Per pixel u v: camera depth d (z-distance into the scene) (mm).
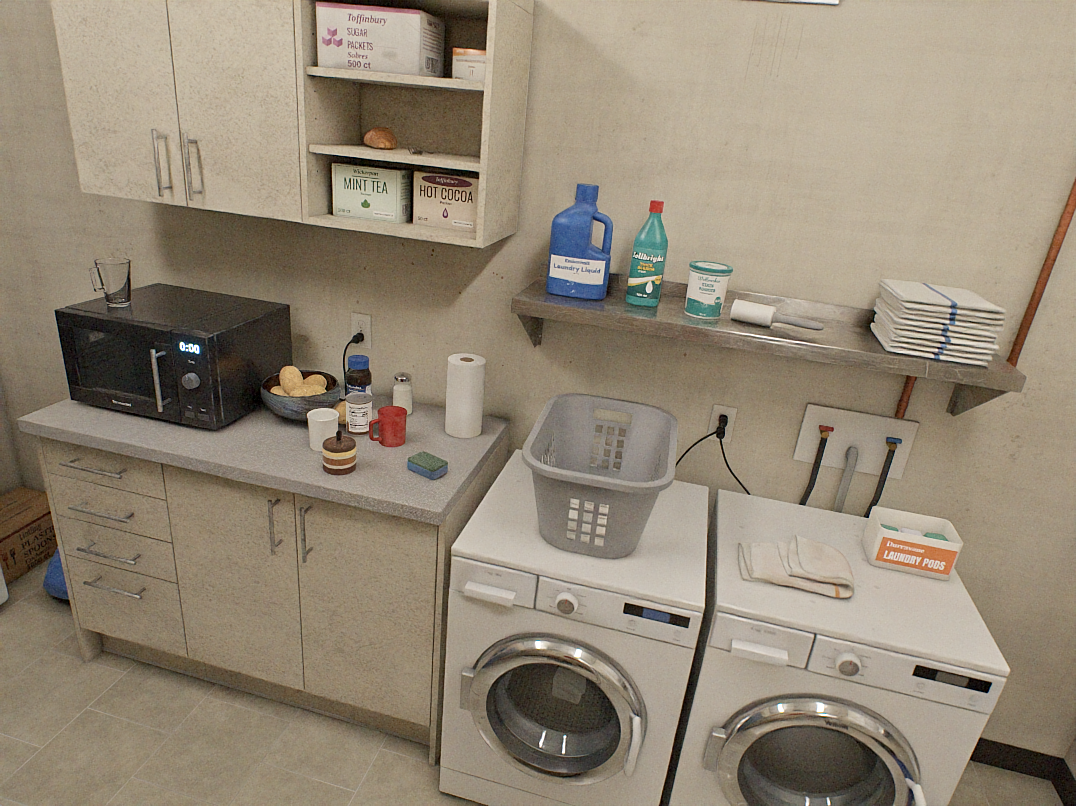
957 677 1430
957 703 1452
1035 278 1699
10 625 2385
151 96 1765
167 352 1842
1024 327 1718
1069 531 1896
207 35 1671
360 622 1892
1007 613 2023
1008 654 2068
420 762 2033
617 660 1614
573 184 1893
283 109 1690
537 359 2105
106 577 2088
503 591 1611
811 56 1650
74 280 2436
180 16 1671
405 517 1674
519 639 1648
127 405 1944
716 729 1623
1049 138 1592
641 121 1794
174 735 2042
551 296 1794
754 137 1742
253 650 2041
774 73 1681
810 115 1694
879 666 1467
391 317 2178
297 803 1880
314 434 1852
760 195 1786
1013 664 2076
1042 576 1959
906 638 1460
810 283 1833
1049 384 1777
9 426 2774
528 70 1809
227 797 1878
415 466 1799
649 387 2048
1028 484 1878
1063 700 2077
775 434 2004
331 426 1855
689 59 1716
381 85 1897
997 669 1405
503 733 1753
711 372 1985
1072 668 2034
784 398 1960
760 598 1542
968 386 1770
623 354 2032
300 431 1971
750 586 1581
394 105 1908
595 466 1983
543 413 1801
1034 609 1999
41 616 2438
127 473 1909
